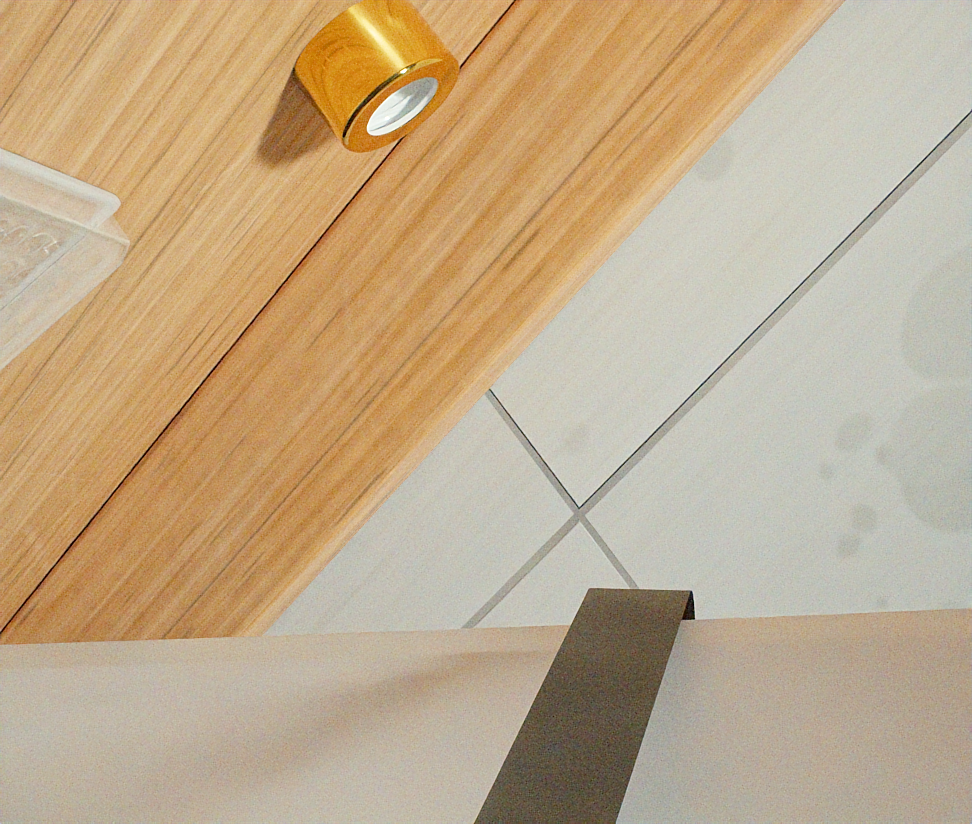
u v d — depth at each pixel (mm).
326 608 735
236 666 136
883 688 131
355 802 122
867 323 615
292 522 711
